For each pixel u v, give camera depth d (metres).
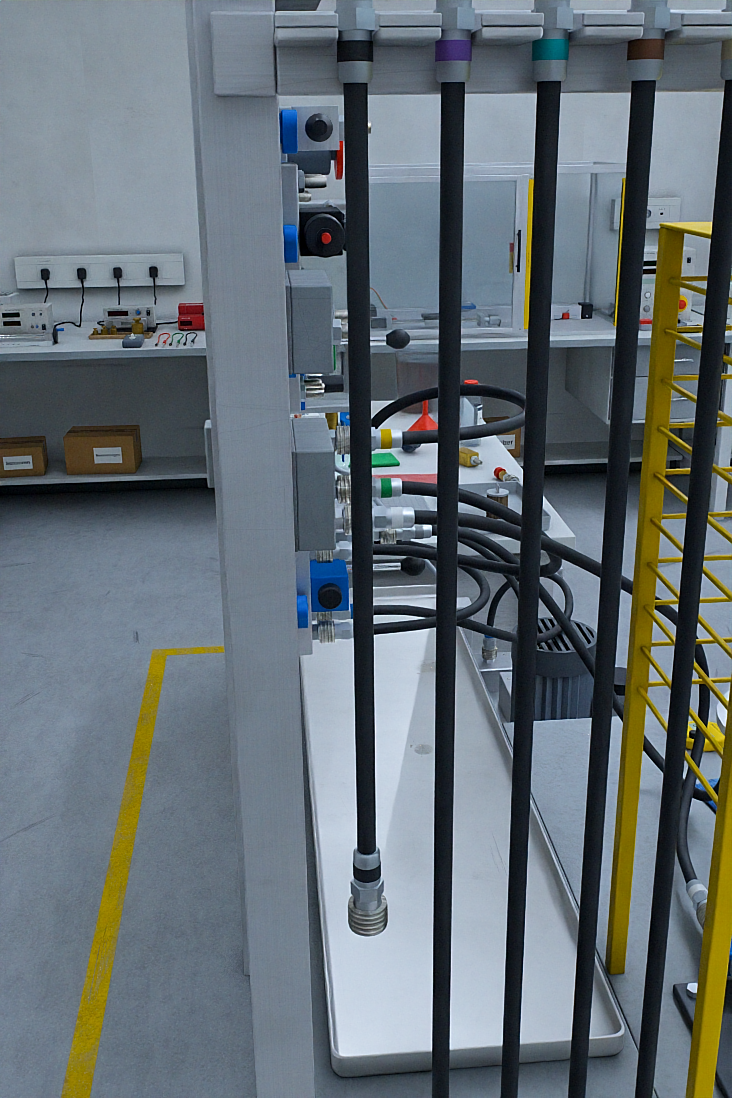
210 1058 2.037
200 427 5.259
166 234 4.953
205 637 3.750
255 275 0.663
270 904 0.814
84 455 4.912
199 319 4.727
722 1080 0.956
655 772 1.435
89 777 2.937
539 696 1.669
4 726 3.197
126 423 5.221
